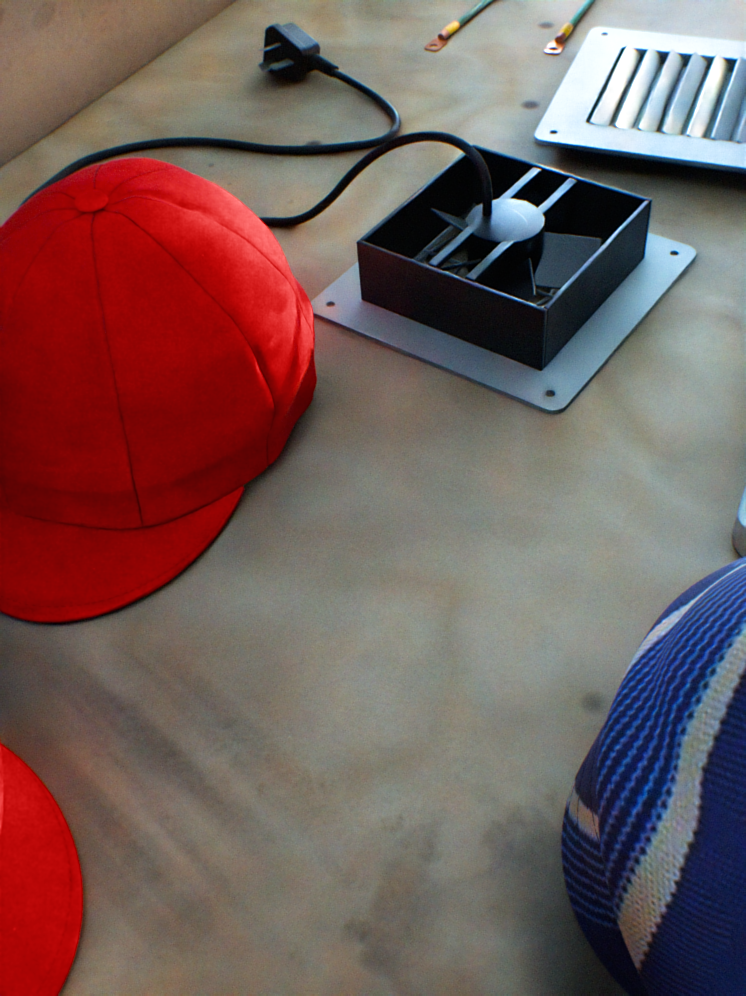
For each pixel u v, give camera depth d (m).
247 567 0.526
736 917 0.319
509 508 0.542
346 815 0.437
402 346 0.625
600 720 0.459
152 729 0.469
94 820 0.442
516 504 0.543
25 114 0.817
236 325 0.516
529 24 0.894
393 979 0.394
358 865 0.423
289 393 0.546
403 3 0.934
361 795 0.443
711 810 0.324
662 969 0.344
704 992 0.337
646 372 0.603
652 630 0.381
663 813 0.334
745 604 0.347
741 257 0.668
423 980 0.393
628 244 0.636
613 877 0.349
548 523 0.534
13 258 0.507
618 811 0.346
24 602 0.512
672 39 0.821
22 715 0.478
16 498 0.537
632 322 0.628
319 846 0.429
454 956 0.398
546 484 0.551
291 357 0.545
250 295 0.524
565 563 0.517
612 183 0.730
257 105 0.830
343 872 0.422
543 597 0.504
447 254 0.614
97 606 0.509
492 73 0.842
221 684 0.483
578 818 0.405
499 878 0.416
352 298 0.658
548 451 0.567
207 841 0.433
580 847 0.399
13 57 0.791
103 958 0.405
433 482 0.557
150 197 0.520
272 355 0.532
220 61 0.882
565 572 0.513
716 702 0.333
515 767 0.447
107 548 0.528
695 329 0.625
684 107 0.758
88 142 0.807
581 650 0.483
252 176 0.762
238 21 0.929
